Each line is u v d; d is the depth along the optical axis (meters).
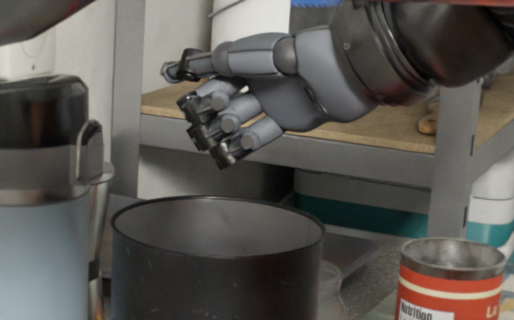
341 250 1.200
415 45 0.584
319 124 0.668
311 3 1.375
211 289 0.554
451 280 0.851
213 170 1.720
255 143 0.652
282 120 0.682
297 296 0.574
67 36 1.308
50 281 0.620
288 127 0.681
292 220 0.633
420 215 1.802
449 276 0.850
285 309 0.570
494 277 0.861
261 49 0.646
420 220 1.803
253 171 1.859
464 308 0.855
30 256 0.611
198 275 0.553
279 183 1.969
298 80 0.653
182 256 0.553
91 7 1.345
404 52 0.598
